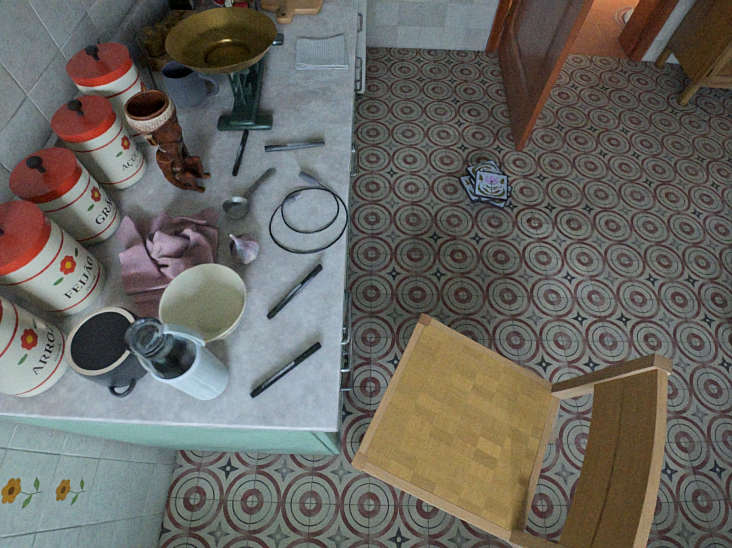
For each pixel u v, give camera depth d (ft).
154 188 2.634
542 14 5.955
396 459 3.026
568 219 6.146
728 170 6.780
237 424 1.903
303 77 3.248
